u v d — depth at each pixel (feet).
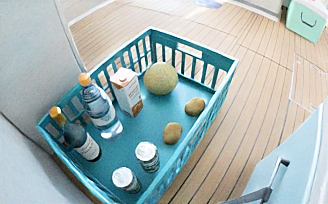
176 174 1.842
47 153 1.985
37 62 1.394
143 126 2.309
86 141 1.667
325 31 4.538
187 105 2.334
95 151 1.880
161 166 1.988
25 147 1.268
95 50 3.395
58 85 1.770
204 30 3.729
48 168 1.447
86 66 3.109
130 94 2.033
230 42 3.465
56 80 1.715
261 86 2.736
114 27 3.922
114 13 4.433
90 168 1.952
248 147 2.120
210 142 2.194
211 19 4.071
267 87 2.723
